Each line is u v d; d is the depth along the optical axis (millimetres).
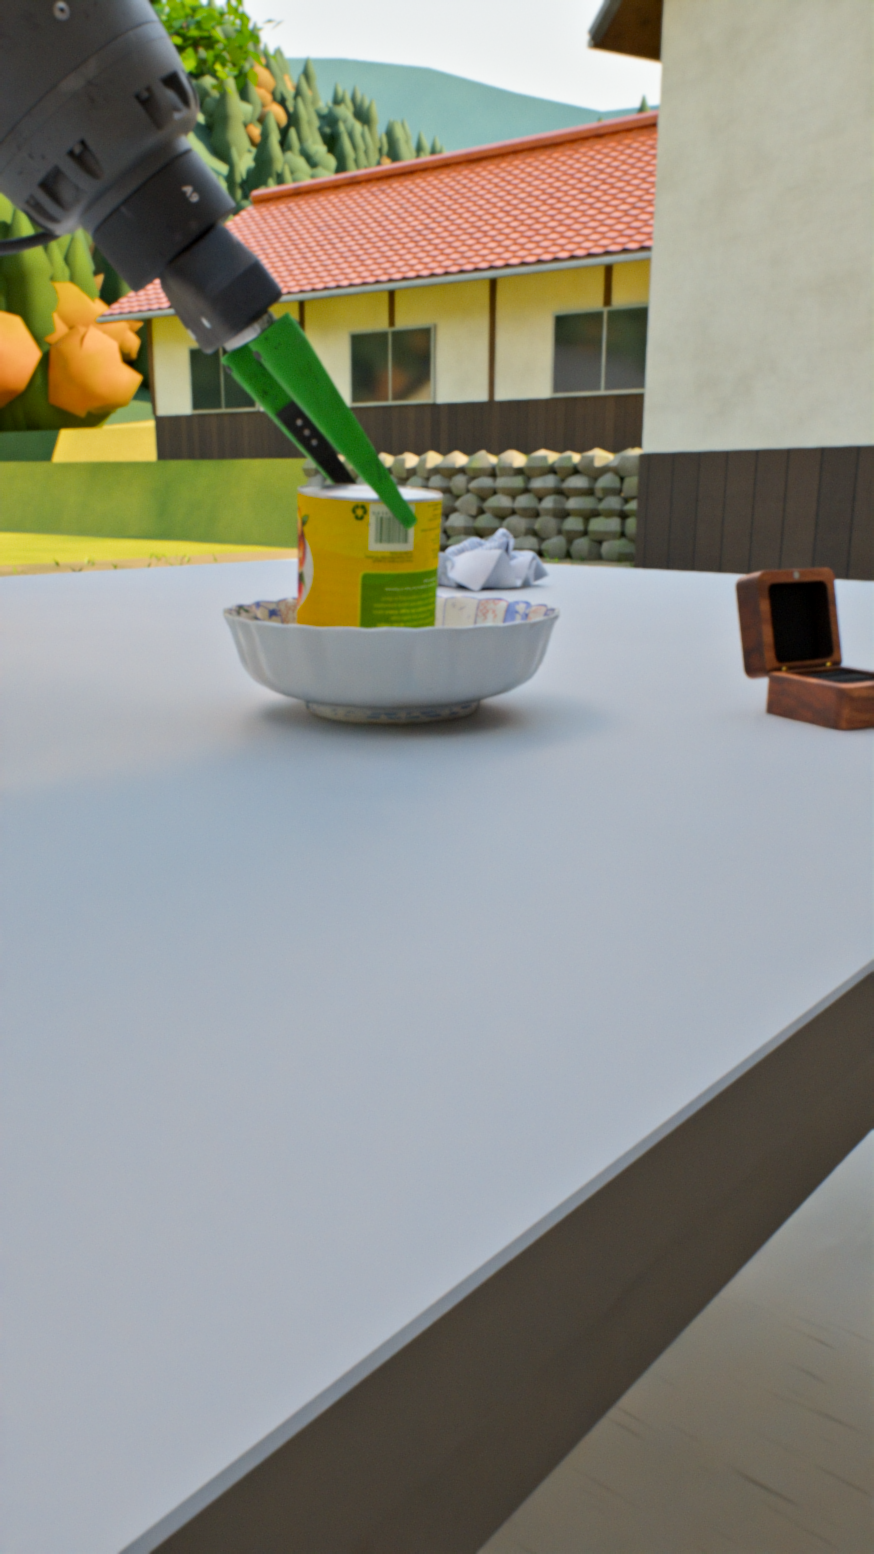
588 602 1195
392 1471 173
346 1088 238
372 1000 278
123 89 495
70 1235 192
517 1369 196
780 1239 1094
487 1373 189
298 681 569
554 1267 200
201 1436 152
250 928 323
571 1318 207
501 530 1362
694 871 371
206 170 541
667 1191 229
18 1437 152
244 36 8348
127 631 957
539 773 495
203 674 746
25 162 505
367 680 555
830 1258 1068
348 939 315
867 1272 1050
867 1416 890
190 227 531
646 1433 873
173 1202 201
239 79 8592
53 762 512
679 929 323
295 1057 251
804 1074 275
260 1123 225
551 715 618
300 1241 190
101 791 465
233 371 623
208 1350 167
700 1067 247
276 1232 193
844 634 947
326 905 341
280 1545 156
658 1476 835
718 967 298
